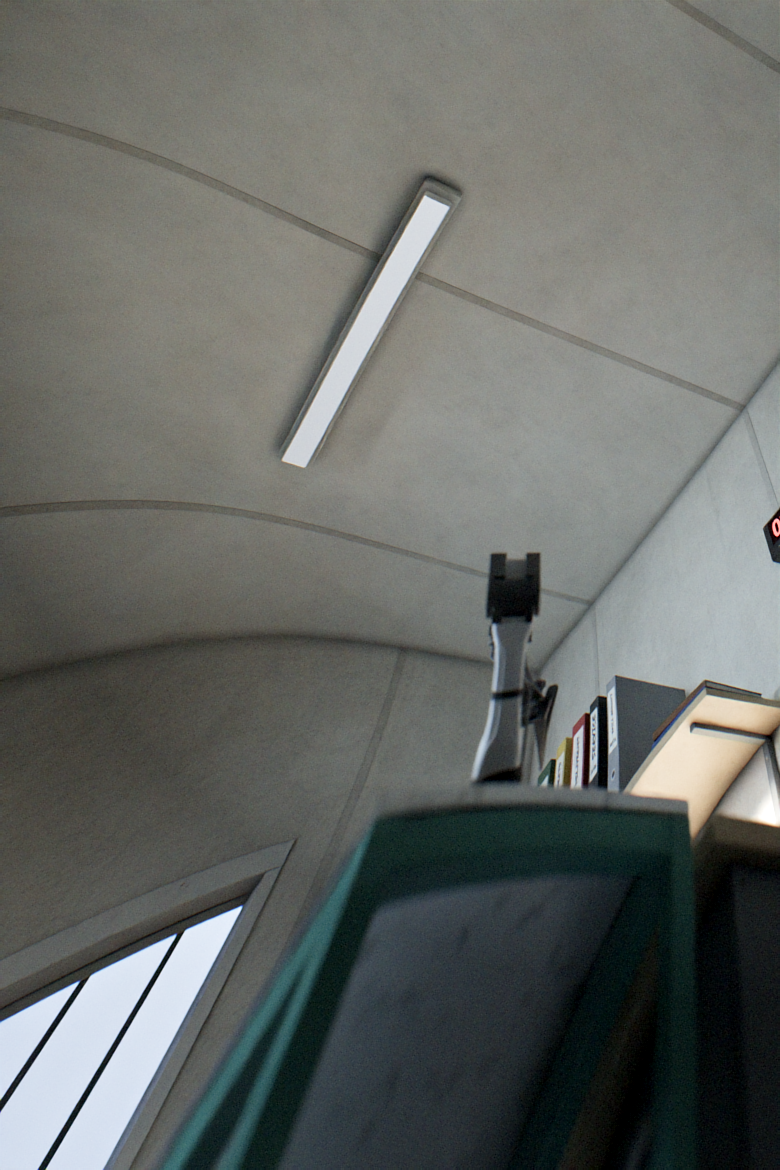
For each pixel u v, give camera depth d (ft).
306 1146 3.203
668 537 9.492
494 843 2.982
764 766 6.321
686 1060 3.026
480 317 8.152
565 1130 3.468
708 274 8.609
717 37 7.563
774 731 6.404
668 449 9.461
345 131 7.074
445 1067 3.351
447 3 6.858
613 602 9.816
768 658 6.922
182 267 7.183
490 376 8.463
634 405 9.076
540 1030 3.487
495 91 7.264
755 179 8.279
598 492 9.475
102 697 8.478
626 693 7.149
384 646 9.676
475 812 3.004
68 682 8.504
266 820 8.291
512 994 3.382
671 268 8.466
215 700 8.648
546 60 7.262
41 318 7.110
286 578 8.908
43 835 7.982
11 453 7.566
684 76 7.639
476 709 9.683
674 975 3.092
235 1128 2.906
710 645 7.722
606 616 9.784
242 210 7.113
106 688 8.520
